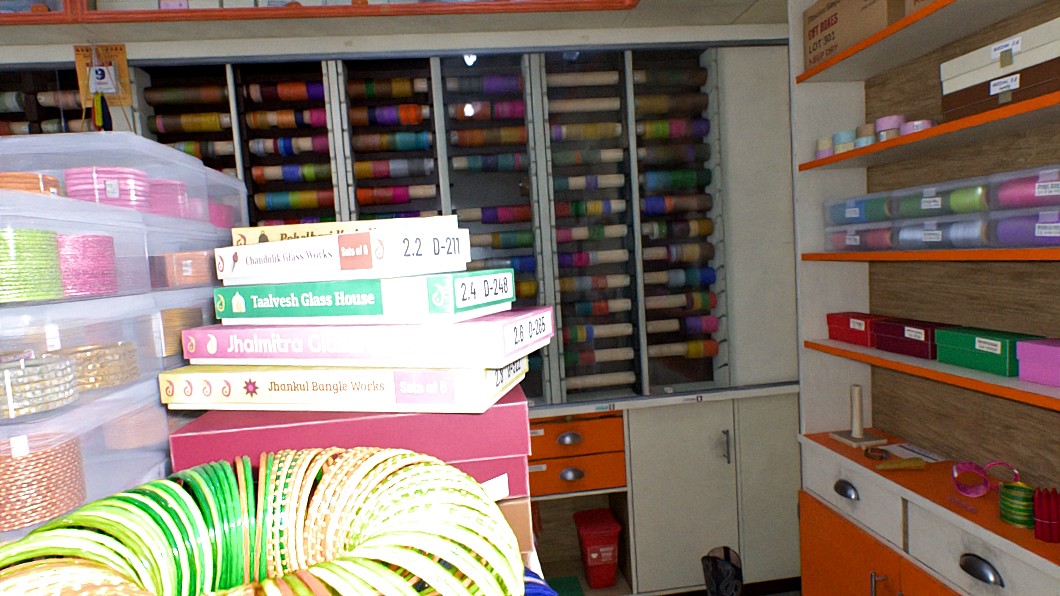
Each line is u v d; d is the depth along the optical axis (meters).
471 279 0.388
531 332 0.408
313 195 2.061
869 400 1.858
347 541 0.242
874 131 1.527
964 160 1.455
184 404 0.439
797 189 1.782
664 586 2.276
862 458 1.612
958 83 1.240
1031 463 1.341
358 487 0.257
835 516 1.686
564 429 2.187
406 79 2.071
